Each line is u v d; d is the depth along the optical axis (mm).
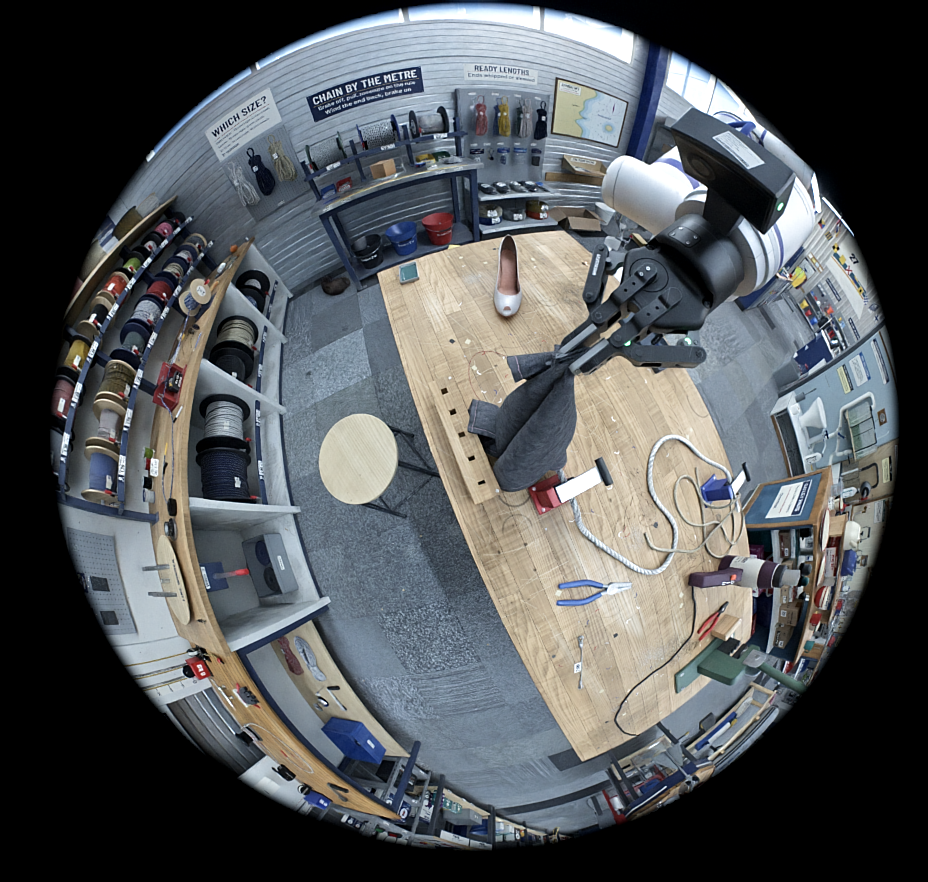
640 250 127
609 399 504
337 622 1066
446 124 813
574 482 367
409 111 715
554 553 416
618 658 319
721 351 1547
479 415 429
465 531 438
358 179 1155
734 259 71
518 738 704
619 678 295
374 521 1274
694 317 112
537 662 340
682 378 515
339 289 1788
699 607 326
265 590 959
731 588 319
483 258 662
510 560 417
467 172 1136
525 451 280
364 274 1762
